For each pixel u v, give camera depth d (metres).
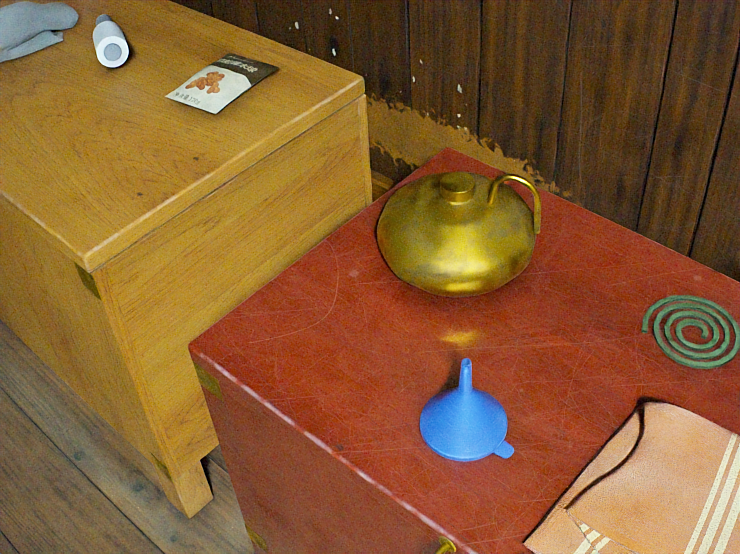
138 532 1.407
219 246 1.189
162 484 1.408
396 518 0.842
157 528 1.413
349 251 1.075
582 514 0.759
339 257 1.068
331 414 0.887
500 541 0.766
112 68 1.347
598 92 1.184
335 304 1.007
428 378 0.917
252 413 0.956
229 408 1.001
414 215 0.980
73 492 1.470
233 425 1.027
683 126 1.114
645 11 1.057
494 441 0.839
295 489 1.003
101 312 1.086
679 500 0.762
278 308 1.006
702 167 1.129
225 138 1.172
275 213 1.255
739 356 0.914
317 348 0.956
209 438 1.367
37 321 1.394
